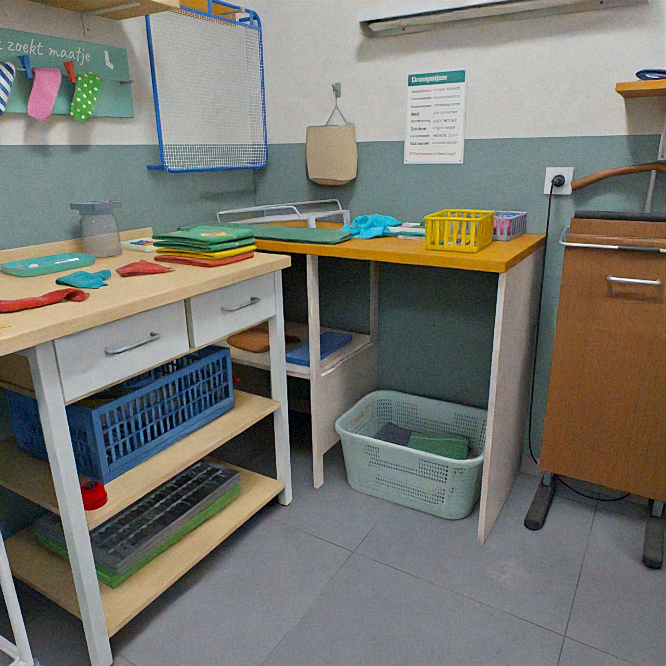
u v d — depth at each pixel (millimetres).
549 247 1789
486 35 1710
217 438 1523
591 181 1632
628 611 1432
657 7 1475
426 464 1747
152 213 1901
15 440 1531
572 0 1522
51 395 1061
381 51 1894
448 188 1907
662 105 1529
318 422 1904
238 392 1811
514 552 1647
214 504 1675
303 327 2338
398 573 1574
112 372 1174
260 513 1844
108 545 1447
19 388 1168
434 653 1323
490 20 1689
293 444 2273
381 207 2058
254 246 1580
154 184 1890
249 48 2160
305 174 2189
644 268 1504
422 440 1983
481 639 1358
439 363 2115
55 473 1116
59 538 1492
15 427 1450
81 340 1098
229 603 1479
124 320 1180
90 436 1277
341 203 2141
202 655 1328
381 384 2283
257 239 1791
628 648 1327
